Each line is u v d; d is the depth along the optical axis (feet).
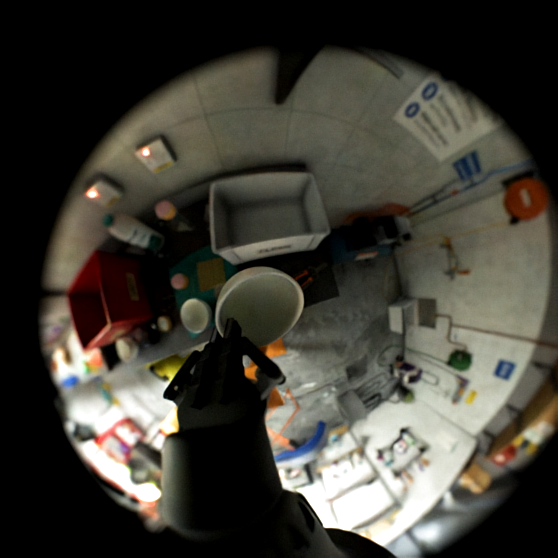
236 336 0.387
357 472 3.336
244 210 1.157
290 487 2.560
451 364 3.162
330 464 3.780
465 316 2.980
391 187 1.626
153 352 0.949
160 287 0.940
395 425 5.263
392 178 1.348
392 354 6.667
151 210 0.543
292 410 5.055
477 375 2.406
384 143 0.651
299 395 5.046
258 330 0.607
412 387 6.690
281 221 1.327
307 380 5.052
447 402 3.825
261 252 1.153
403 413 5.789
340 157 0.962
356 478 3.021
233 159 0.652
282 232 1.355
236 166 0.759
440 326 4.288
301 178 0.936
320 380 5.255
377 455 3.622
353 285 5.125
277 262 1.411
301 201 1.350
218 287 0.964
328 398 5.582
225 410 0.185
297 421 5.252
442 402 4.160
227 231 1.094
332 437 5.627
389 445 4.199
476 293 2.370
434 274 3.978
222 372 0.241
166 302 0.999
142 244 0.570
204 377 0.232
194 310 1.097
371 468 3.310
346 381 5.753
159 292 0.942
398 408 6.348
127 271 0.542
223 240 0.967
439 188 1.314
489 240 1.372
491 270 1.628
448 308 3.720
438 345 4.523
